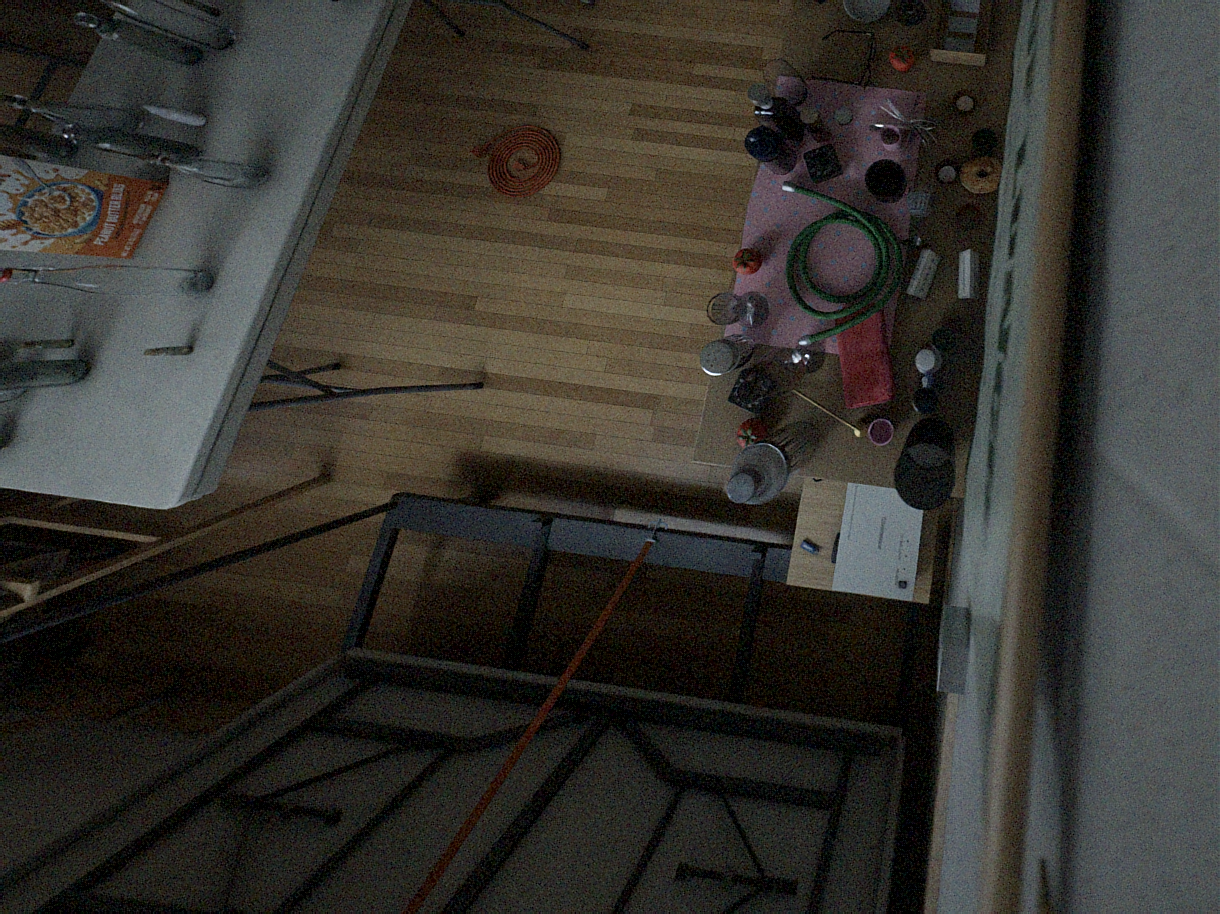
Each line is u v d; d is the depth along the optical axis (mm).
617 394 1822
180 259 1185
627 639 1655
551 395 1822
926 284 994
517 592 1685
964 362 980
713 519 1733
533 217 1966
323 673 1412
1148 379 213
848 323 945
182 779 1143
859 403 931
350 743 1258
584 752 1290
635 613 1672
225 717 1557
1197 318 176
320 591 1687
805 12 1148
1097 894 203
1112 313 272
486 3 1848
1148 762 174
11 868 948
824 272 1015
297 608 1676
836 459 942
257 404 1312
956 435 951
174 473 1084
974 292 979
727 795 1244
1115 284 273
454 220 1963
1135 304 239
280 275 1196
